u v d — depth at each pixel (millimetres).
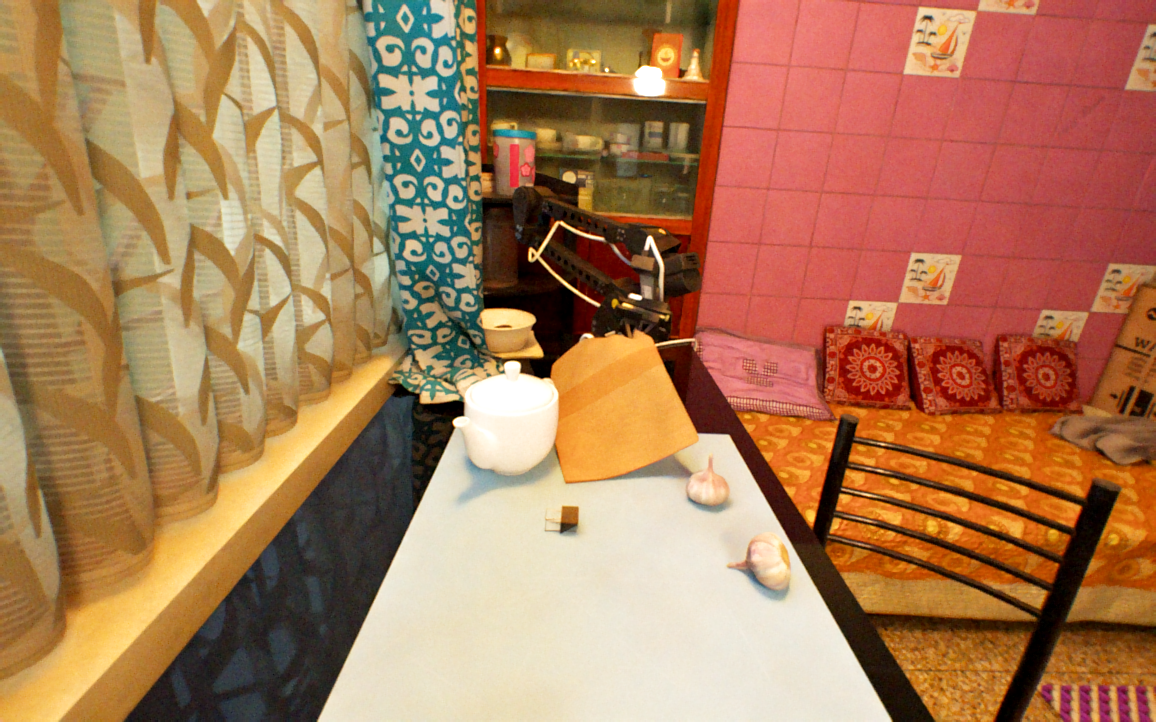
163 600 468
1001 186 1809
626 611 505
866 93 1694
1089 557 610
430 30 745
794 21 1617
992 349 2026
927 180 1795
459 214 855
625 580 544
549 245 1192
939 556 1287
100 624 441
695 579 551
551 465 745
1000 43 1654
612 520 636
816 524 769
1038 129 1747
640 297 933
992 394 1931
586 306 1904
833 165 1770
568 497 675
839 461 734
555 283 1661
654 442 730
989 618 1369
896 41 1644
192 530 555
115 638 429
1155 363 1886
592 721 403
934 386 1903
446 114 786
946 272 1912
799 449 1587
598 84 1646
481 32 1587
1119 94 1715
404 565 546
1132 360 1964
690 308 1913
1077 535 613
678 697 425
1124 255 1908
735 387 1891
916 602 1338
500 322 1273
